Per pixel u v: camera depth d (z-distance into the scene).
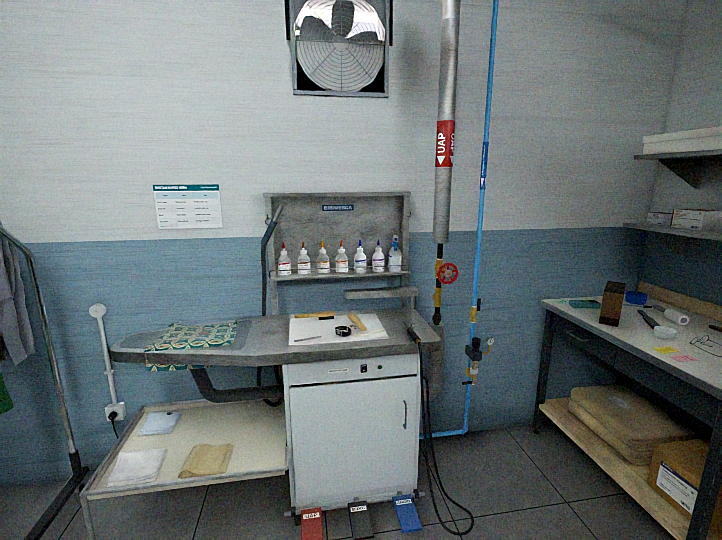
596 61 1.962
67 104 1.614
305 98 1.767
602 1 1.895
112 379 1.910
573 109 2.003
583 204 2.146
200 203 1.794
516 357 2.315
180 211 1.787
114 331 1.870
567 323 2.039
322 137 1.821
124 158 1.699
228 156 1.770
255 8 1.648
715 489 1.334
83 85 1.608
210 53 1.659
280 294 1.969
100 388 1.926
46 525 1.601
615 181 2.146
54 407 1.909
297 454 1.624
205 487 1.963
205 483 1.470
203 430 1.784
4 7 1.501
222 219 1.832
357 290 1.874
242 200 1.827
